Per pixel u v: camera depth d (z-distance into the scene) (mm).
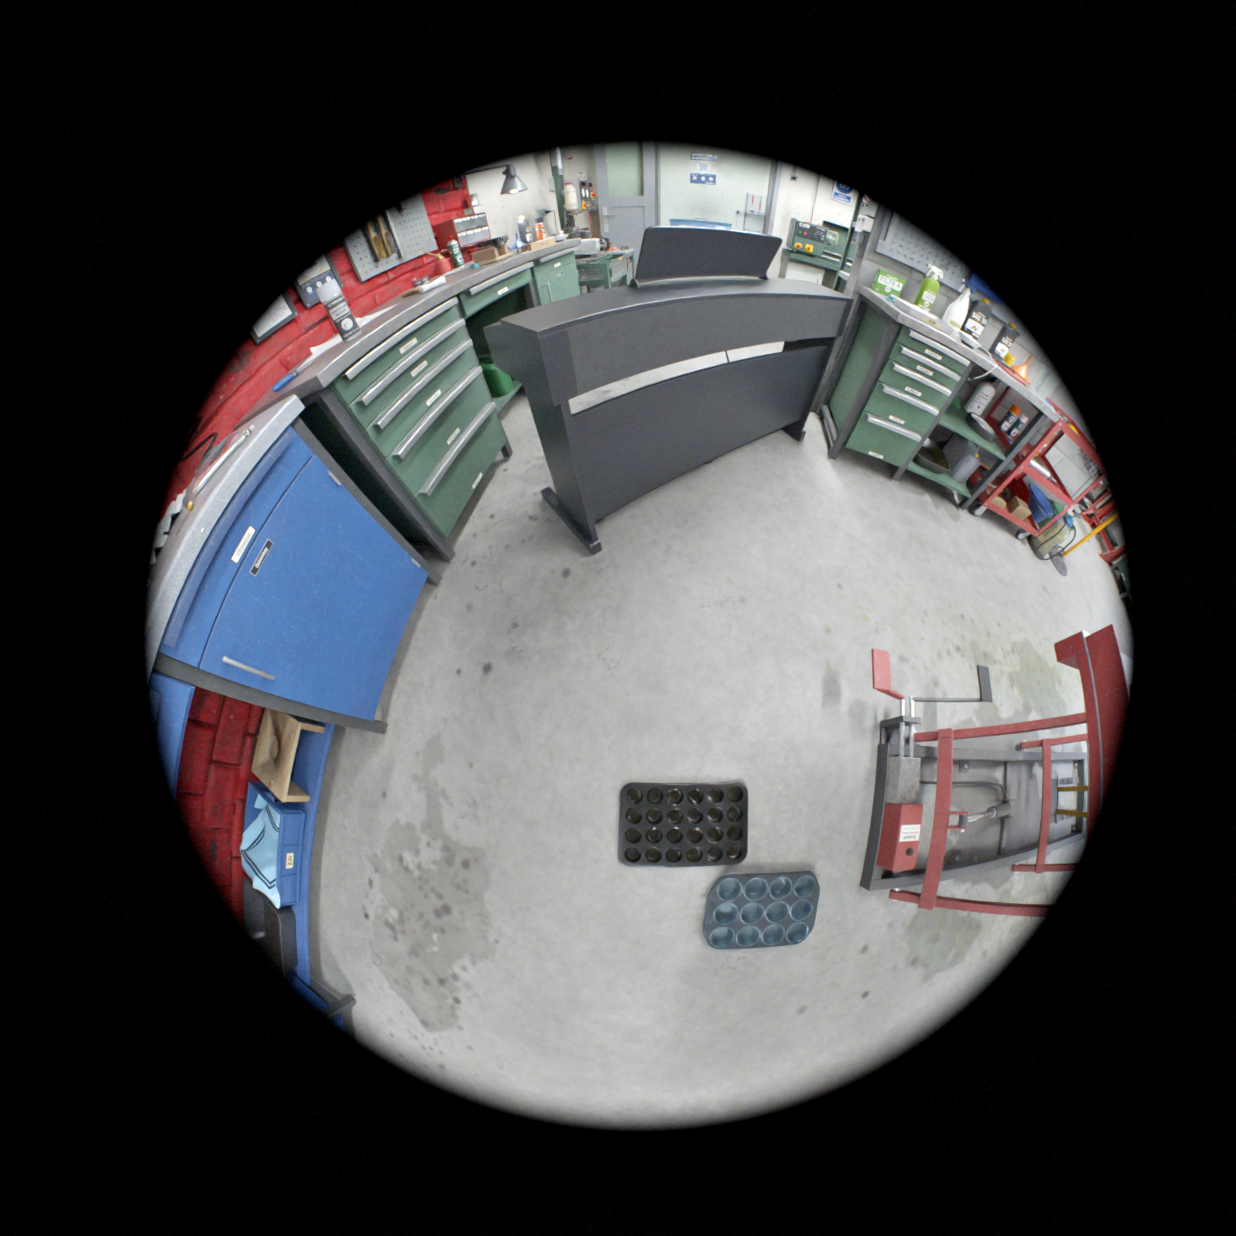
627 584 1170
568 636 1103
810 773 913
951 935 602
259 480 365
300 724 735
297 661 578
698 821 869
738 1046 547
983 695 735
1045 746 699
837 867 791
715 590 1154
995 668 994
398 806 886
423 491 915
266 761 669
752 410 1099
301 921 553
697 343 680
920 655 1037
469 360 900
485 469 1251
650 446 969
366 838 831
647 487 1136
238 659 403
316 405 513
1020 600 1119
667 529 1258
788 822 862
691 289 578
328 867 766
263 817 641
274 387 412
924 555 1213
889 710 969
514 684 1046
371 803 883
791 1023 569
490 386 1436
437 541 1101
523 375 649
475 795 912
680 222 2698
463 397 958
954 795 826
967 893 662
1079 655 266
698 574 1179
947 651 1036
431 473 946
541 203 1220
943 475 1257
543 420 800
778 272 1961
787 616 1111
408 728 990
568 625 1118
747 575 1174
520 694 1033
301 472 482
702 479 1362
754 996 635
